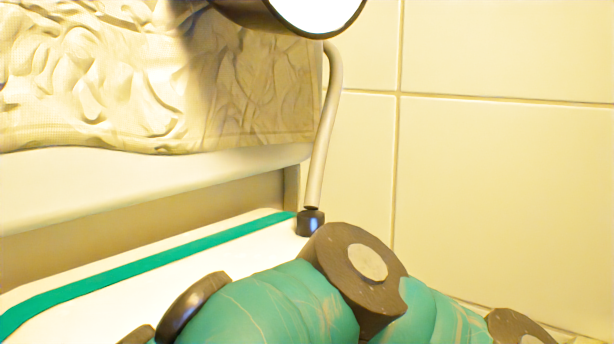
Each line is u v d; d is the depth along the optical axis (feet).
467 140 1.600
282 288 0.175
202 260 1.011
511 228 1.561
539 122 1.466
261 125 1.207
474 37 1.538
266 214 1.307
